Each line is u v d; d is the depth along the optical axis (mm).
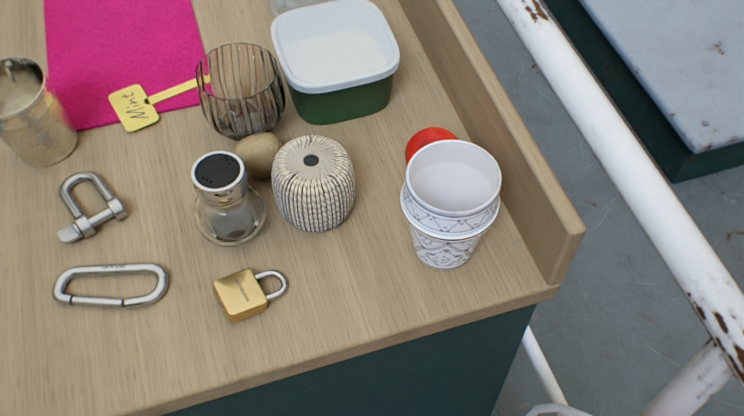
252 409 698
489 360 802
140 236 660
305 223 641
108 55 792
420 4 769
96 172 703
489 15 2103
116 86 764
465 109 715
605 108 569
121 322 610
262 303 603
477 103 678
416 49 804
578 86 584
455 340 719
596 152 563
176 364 588
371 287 630
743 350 456
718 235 1663
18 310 616
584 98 578
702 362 500
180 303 621
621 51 1750
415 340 686
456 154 597
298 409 738
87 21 824
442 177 621
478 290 628
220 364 588
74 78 771
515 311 706
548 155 1799
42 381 580
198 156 715
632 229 1672
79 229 649
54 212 675
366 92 712
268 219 671
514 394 1443
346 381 717
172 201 683
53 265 642
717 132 1591
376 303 621
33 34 818
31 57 796
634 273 1604
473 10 2115
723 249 1641
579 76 590
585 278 1597
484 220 563
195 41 805
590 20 1905
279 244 655
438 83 774
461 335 713
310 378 681
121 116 737
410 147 672
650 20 1804
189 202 682
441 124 740
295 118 744
